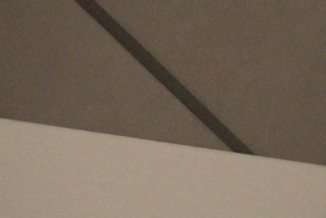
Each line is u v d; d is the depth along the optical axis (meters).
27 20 0.324
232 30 0.373
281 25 0.385
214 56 0.367
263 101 0.376
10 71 0.319
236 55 0.372
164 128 0.346
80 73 0.332
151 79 0.345
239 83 0.371
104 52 0.337
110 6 0.347
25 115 0.320
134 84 0.342
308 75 0.389
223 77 0.368
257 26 0.379
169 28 0.359
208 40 0.367
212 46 0.367
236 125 0.369
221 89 0.367
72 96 0.329
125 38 0.346
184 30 0.362
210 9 0.369
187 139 0.350
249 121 0.372
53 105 0.325
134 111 0.341
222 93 0.367
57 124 0.325
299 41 0.388
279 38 0.383
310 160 0.384
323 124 0.390
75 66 0.331
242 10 0.376
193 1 0.365
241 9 0.376
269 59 0.380
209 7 0.369
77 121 0.329
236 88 0.370
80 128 0.329
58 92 0.327
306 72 0.388
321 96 0.391
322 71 0.392
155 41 0.355
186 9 0.363
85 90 0.332
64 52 0.330
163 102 0.347
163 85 0.349
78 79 0.331
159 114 0.345
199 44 0.364
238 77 0.372
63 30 0.330
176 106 0.349
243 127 0.370
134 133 0.340
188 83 0.360
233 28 0.373
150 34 0.354
